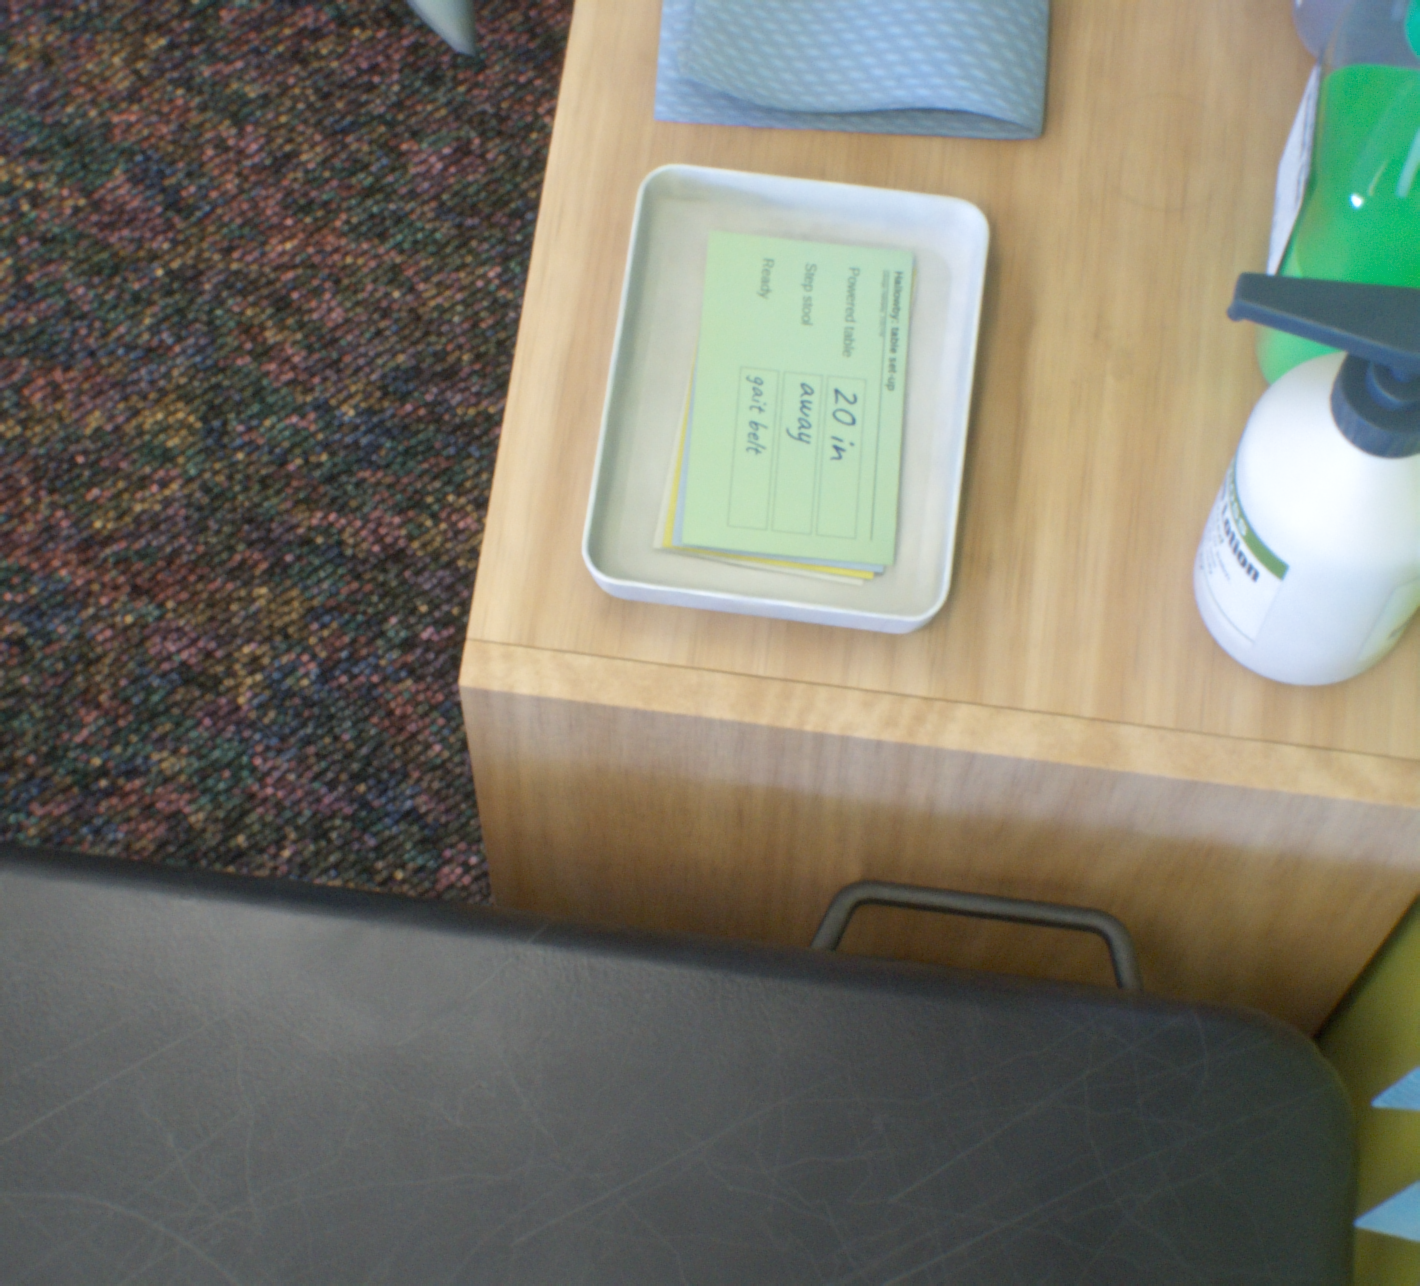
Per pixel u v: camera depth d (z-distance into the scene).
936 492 1.171
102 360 2.083
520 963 1.153
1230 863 1.213
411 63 2.167
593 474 1.150
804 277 1.199
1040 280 1.208
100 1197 1.118
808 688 1.147
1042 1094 1.135
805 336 1.190
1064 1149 1.127
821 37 1.232
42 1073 1.134
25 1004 1.144
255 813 1.969
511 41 2.174
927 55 1.216
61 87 2.158
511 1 2.186
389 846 1.962
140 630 2.013
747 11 1.240
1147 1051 1.142
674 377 1.189
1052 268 1.210
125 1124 1.128
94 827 1.965
